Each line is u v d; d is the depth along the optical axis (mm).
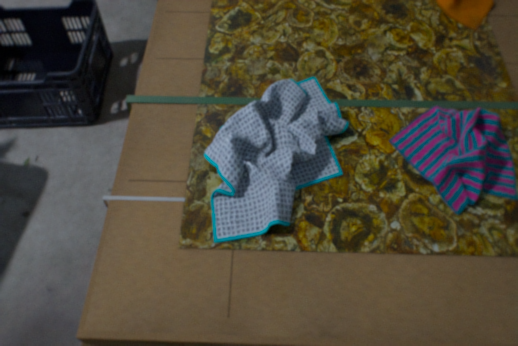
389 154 771
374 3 993
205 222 704
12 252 1287
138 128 810
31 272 1254
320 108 800
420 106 827
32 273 1252
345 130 800
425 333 610
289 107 805
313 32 943
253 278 655
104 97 1609
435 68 882
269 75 876
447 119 766
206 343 610
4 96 1424
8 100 1437
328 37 934
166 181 748
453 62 890
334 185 738
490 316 621
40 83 1382
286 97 816
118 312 630
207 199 726
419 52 907
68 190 1398
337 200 723
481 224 696
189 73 884
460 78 866
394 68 883
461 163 708
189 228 698
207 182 744
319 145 766
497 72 874
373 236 687
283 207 692
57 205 1370
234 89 857
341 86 858
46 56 1705
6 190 1401
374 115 818
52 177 1425
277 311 628
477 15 965
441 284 647
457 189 713
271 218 677
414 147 775
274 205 685
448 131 769
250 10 985
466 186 723
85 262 1268
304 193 730
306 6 990
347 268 662
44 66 1676
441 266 662
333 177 745
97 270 665
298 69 884
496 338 605
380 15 971
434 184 708
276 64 893
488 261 665
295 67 888
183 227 699
